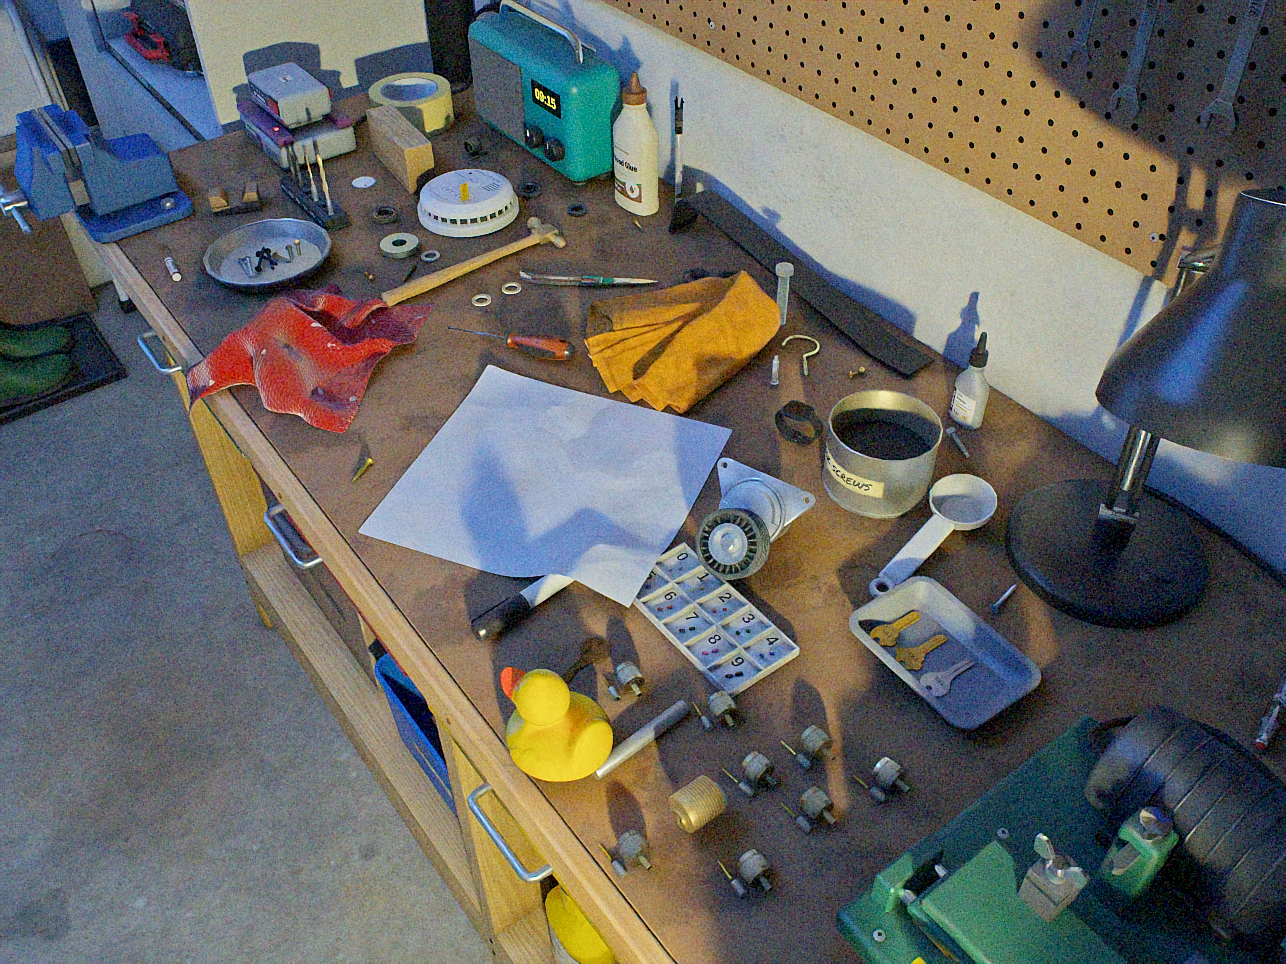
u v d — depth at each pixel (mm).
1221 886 675
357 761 1905
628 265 1357
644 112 1370
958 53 1012
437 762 1485
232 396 1182
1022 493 1062
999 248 1098
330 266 1364
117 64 2045
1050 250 1049
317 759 1908
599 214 1446
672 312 1207
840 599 969
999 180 1035
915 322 1237
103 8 2047
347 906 1716
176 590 2191
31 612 2152
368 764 1760
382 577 993
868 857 793
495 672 916
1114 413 611
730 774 841
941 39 1021
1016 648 900
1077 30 907
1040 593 964
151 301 1314
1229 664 913
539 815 821
